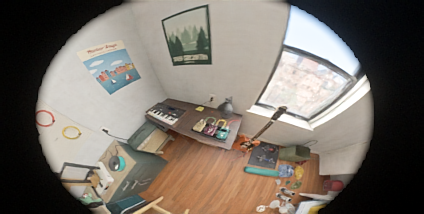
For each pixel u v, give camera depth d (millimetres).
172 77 808
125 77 545
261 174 773
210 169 993
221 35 284
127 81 587
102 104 447
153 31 298
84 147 288
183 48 446
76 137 223
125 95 641
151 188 691
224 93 752
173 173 941
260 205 392
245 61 405
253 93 611
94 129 407
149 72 755
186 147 1289
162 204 482
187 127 800
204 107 1004
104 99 451
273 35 168
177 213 373
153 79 862
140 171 531
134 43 369
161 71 769
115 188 229
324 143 507
